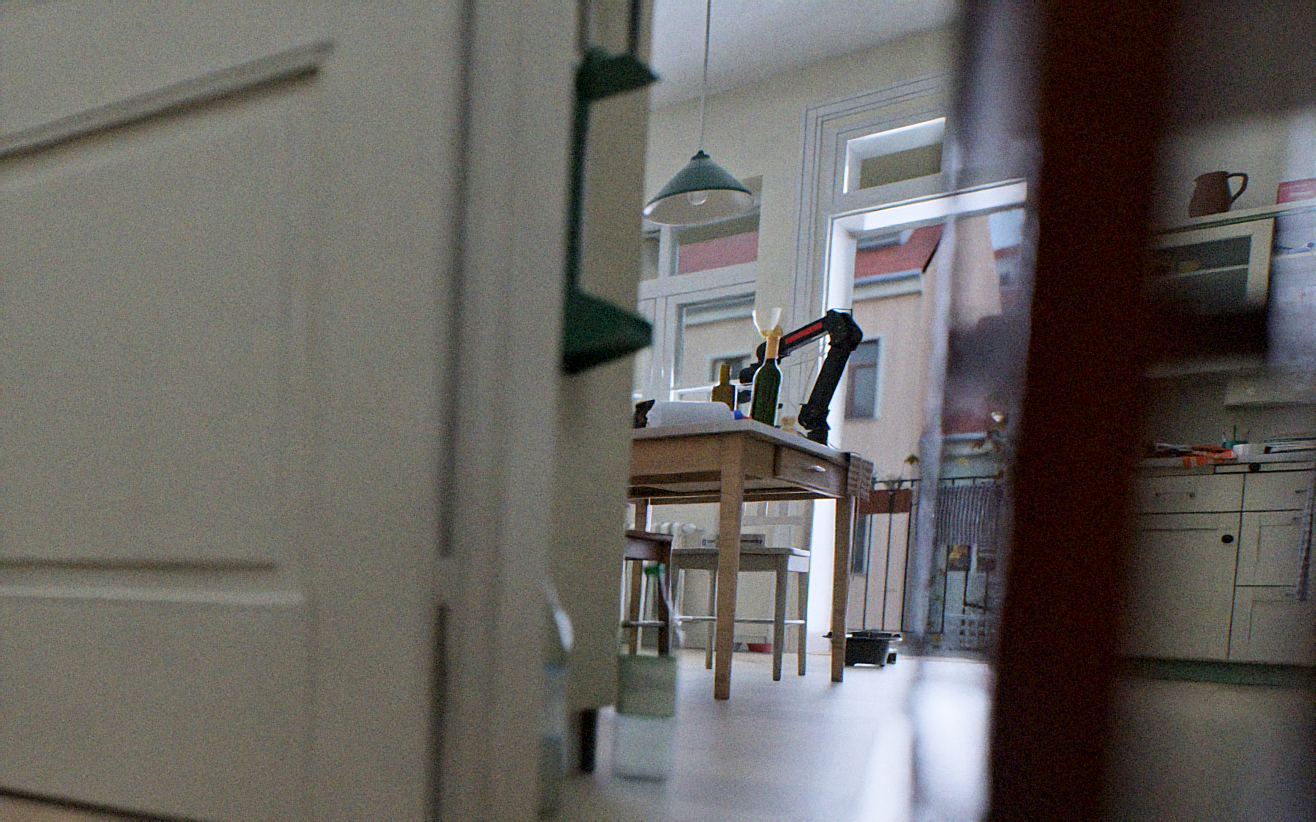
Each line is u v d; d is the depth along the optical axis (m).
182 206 1.205
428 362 1.043
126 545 1.269
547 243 1.175
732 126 5.925
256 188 1.150
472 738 1.161
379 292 1.069
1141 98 0.217
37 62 1.309
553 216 1.180
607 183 1.610
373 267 1.071
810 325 3.528
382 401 1.072
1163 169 0.215
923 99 5.312
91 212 1.278
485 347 1.126
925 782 0.425
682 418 3.151
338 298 1.094
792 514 5.763
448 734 1.141
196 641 1.212
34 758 1.360
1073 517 0.225
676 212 3.697
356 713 1.102
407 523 1.062
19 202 1.343
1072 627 0.226
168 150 1.212
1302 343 0.430
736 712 2.679
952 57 0.488
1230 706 3.200
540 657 1.228
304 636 1.133
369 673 1.092
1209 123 0.566
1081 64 0.222
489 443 1.145
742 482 2.993
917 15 5.145
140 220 1.238
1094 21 0.220
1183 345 0.215
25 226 1.339
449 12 1.027
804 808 1.455
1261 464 4.168
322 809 1.129
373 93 1.063
